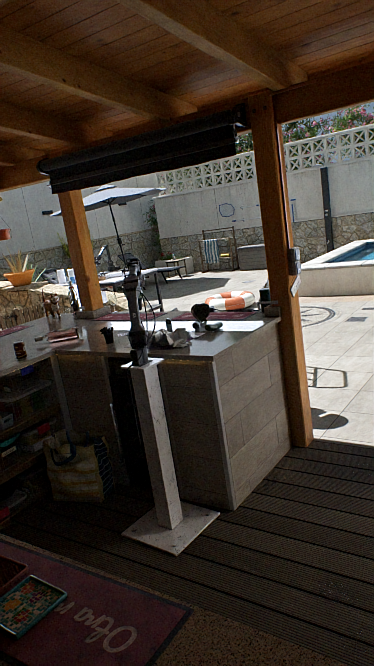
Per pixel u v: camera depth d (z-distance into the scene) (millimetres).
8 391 3307
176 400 2975
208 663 901
